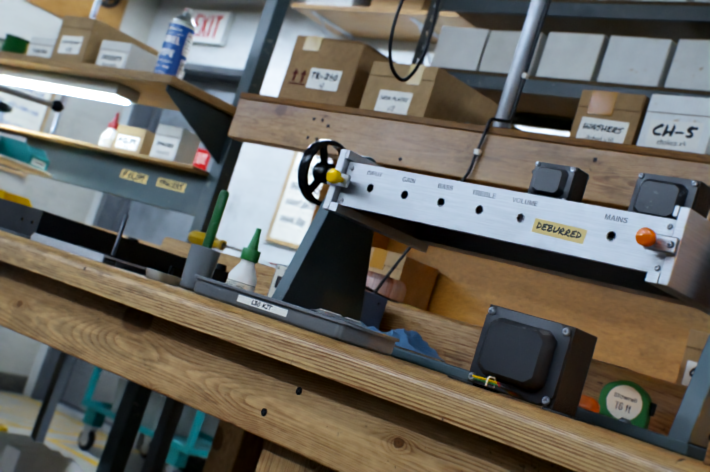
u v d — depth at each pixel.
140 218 6.678
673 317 2.046
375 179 1.477
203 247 1.513
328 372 1.133
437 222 1.394
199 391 1.321
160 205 2.754
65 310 1.522
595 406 1.473
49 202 6.546
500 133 1.998
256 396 1.262
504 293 2.281
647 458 0.907
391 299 2.063
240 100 2.464
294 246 5.580
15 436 3.605
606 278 1.441
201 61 6.471
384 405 1.148
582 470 0.936
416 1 5.077
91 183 2.953
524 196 1.324
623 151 1.836
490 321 1.112
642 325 2.078
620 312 2.112
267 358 1.267
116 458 2.555
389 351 1.266
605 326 2.123
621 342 2.094
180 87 2.510
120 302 1.368
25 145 2.756
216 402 1.298
